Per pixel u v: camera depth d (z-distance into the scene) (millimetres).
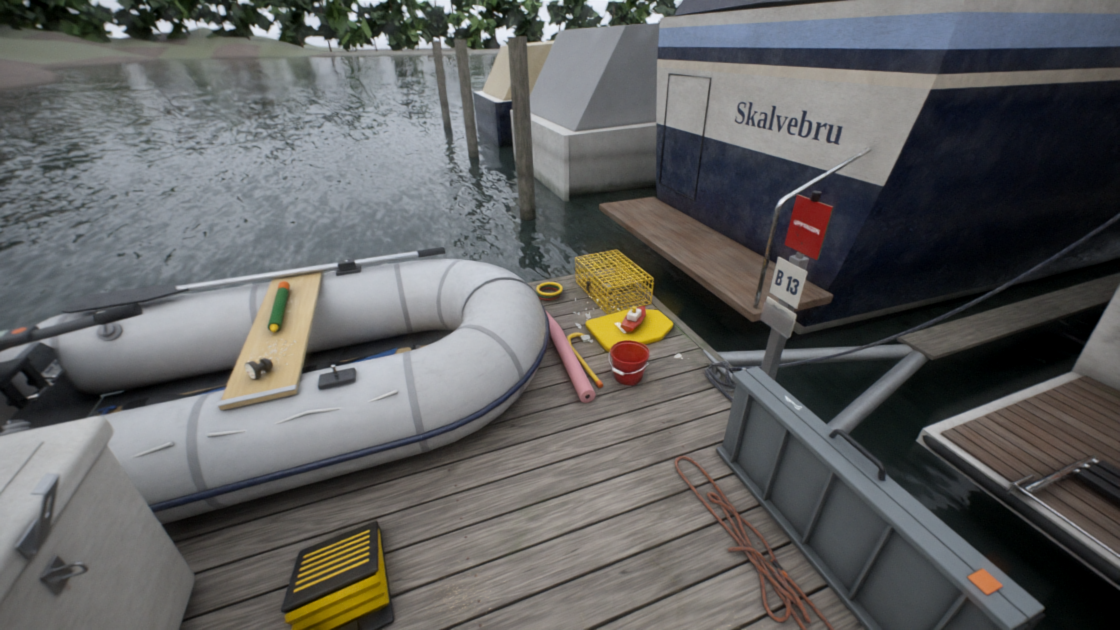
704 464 1491
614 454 1530
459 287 1917
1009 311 2459
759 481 1378
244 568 1210
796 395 2437
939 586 899
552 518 1327
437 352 1465
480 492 1407
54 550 769
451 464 1501
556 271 3781
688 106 3404
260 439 1236
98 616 835
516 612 1110
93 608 827
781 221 2767
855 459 1078
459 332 1566
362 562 1081
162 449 1178
